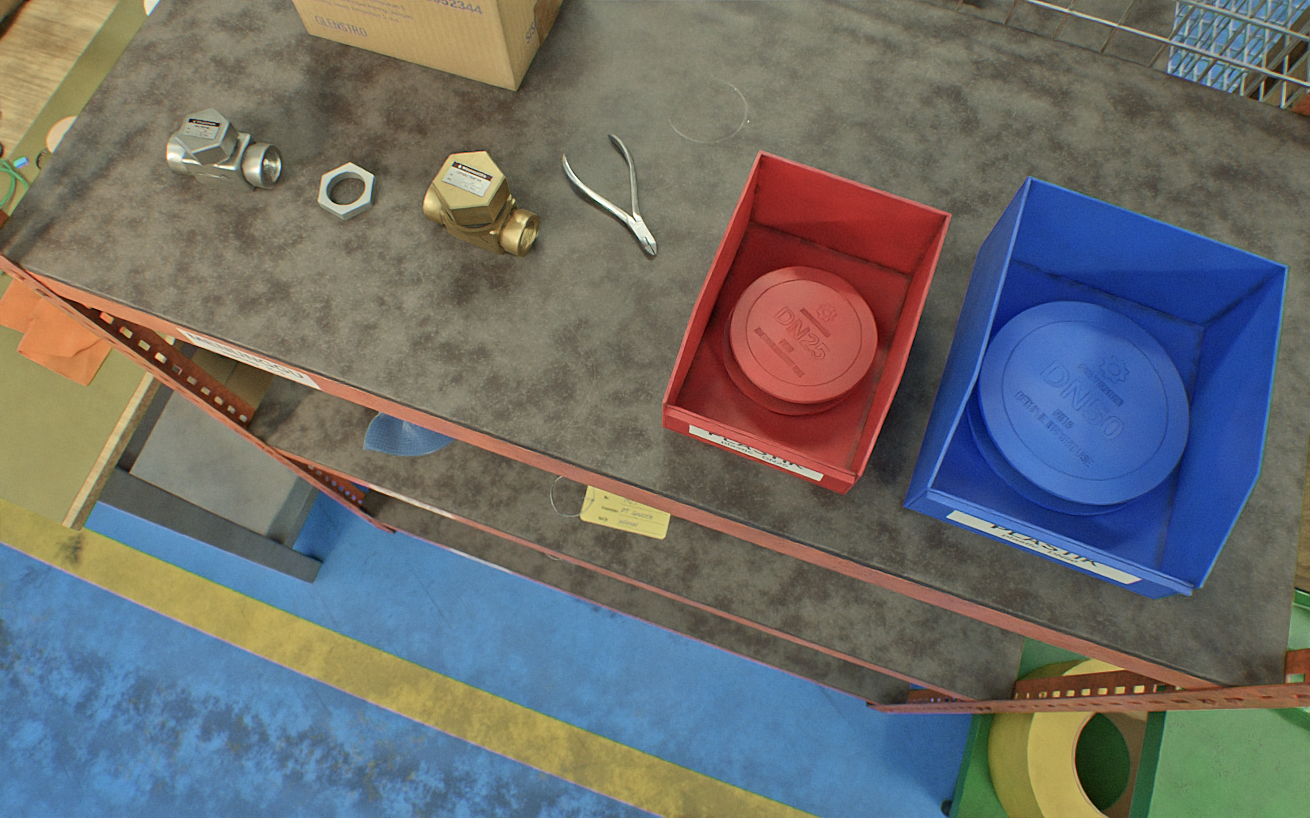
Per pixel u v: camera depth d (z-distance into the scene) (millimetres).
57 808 1669
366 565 1842
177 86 806
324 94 801
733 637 1655
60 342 1086
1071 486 637
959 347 671
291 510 1680
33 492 1026
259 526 1669
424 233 749
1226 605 638
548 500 1218
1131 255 670
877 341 710
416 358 709
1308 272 735
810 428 684
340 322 720
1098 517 659
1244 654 625
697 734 1725
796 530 659
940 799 1679
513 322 720
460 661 1774
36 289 799
